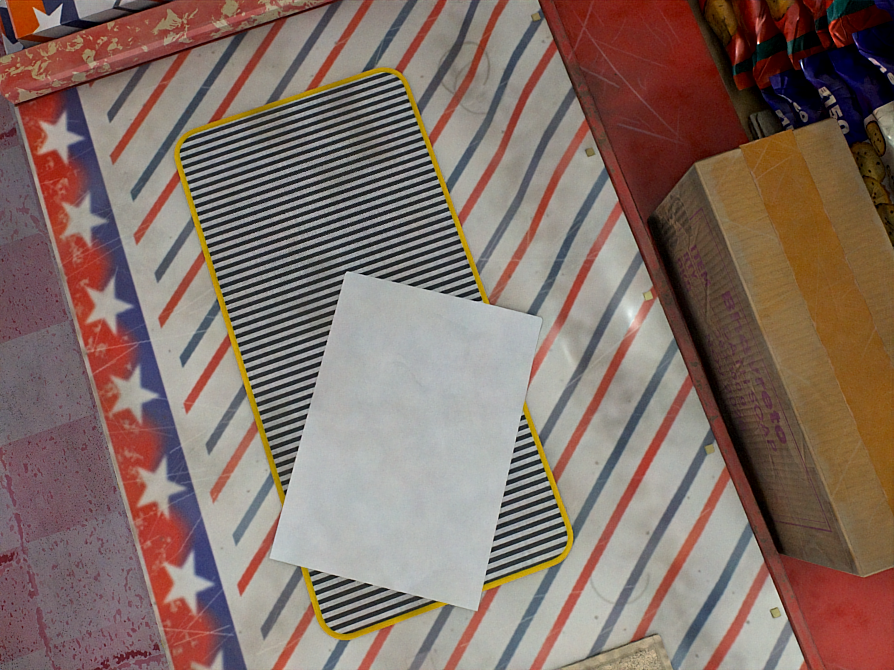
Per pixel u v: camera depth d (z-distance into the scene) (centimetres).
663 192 84.2
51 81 84.4
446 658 76.7
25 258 164.1
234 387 81.1
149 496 79.4
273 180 84.3
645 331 78.7
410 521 78.4
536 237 83.0
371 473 79.2
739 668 74.1
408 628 77.1
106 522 155.3
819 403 64.0
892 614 77.1
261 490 79.4
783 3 79.9
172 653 77.0
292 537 78.3
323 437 79.8
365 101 85.7
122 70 87.0
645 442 77.8
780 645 73.8
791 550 73.8
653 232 82.6
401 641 77.0
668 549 77.1
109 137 85.6
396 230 83.3
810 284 65.6
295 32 87.4
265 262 82.9
